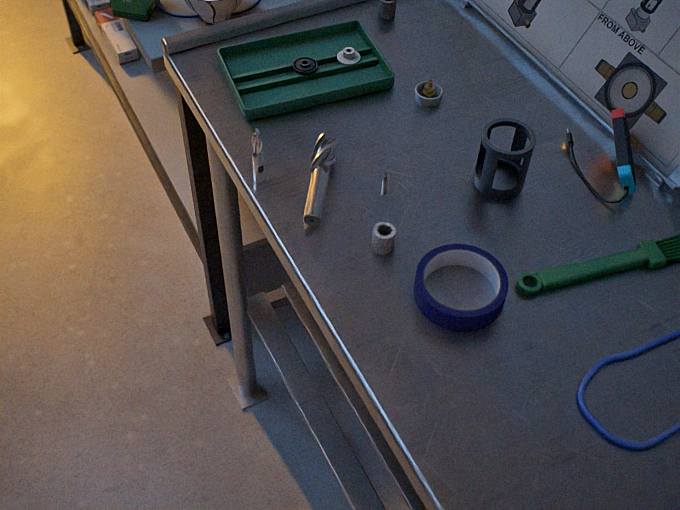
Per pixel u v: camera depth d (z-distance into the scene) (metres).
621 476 0.743
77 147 2.200
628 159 0.934
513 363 0.814
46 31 2.513
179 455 1.656
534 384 0.800
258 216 0.940
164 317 1.865
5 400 1.722
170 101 1.965
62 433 1.679
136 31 1.248
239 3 1.238
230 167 0.983
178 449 1.664
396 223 0.926
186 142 1.409
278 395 1.748
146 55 1.225
